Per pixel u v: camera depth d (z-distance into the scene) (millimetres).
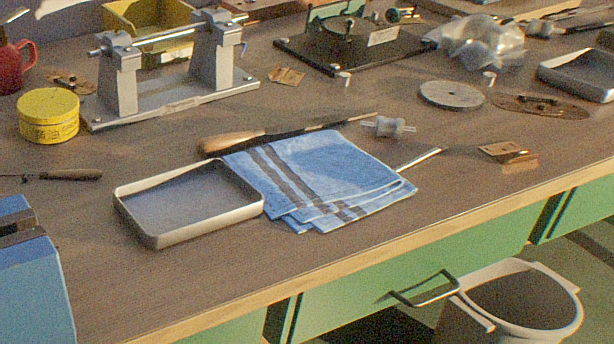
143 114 916
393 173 729
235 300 627
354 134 848
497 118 852
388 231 687
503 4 1117
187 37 1131
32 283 466
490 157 782
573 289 1236
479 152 792
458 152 796
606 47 994
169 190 774
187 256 680
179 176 781
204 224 694
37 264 465
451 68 978
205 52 950
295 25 1161
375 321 1559
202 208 741
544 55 989
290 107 920
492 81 918
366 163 758
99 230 727
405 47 1030
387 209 717
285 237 692
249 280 643
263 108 924
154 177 766
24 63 1120
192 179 788
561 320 1235
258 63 1046
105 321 614
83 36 1199
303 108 915
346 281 736
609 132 805
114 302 634
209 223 696
